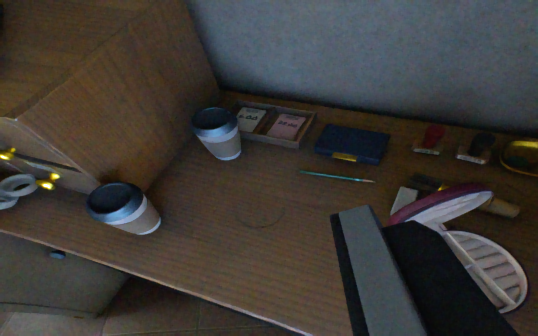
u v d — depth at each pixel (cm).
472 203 42.7
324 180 54.1
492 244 43.3
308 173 54.8
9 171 60.0
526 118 55.1
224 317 120.5
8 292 89.7
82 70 38.8
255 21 54.9
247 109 65.1
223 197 53.9
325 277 44.7
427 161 54.6
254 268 46.3
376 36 50.2
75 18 45.8
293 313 42.4
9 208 56.6
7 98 36.4
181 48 52.5
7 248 84.5
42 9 47.7
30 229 53.7
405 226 5.6
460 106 57.0
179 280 46.3
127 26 43.6
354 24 49.6
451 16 44.4
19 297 93.0
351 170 54.8
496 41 45.5
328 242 47.6
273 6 51.3
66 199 56.7
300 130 60.8
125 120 47.0
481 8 42.6
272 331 116.3
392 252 5.1
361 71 57.0
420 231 5.3
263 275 45.6
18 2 49.0
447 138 57.1
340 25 50.5
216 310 122.2
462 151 53.1
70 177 49.7
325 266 45.6
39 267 94.4
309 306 42.7
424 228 5.3
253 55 61.7
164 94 52.4
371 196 51.5
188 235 50.4
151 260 48.5
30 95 36.4
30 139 38.7
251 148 59.8
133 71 45.4
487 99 54.1
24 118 34.9
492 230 46.6
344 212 5.9
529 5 41.3
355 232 5.3
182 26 51.1
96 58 39.9
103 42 41.8
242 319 119.5
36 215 55.3
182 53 53.1
